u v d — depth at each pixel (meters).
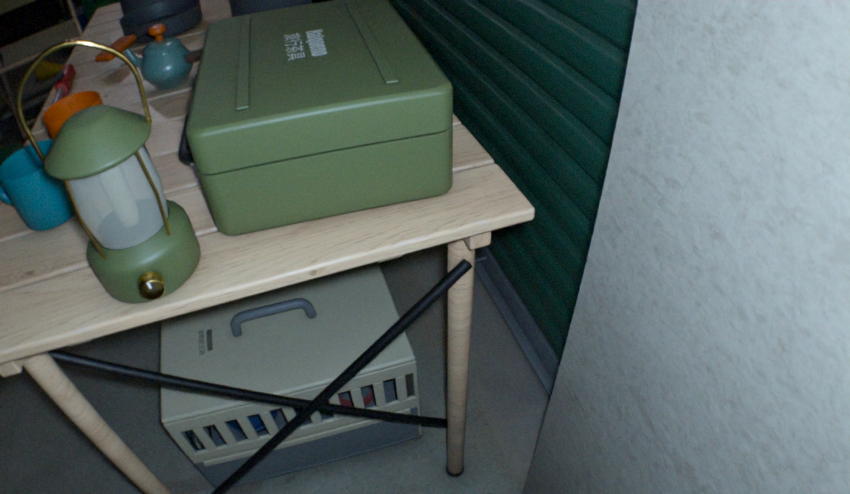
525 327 1.267
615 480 0.616
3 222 0.543
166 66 0.738
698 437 0.441
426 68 0.499
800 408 0.319
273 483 1.022
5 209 0.562
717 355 0.398
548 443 0.811
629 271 0.496
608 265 0.531
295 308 0.939
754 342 0.354
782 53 0.272
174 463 1.046
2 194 0.529
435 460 1.061
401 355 0.905
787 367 0.326
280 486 1.018
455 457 0.974
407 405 0.996
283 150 0.461
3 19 4.016
